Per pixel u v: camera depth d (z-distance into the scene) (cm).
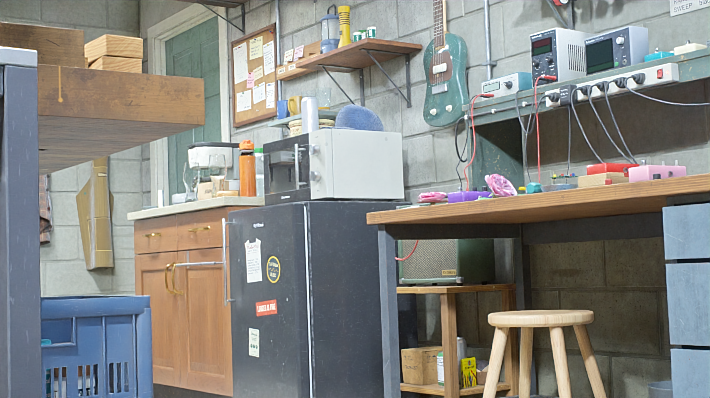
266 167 398.3
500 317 271.1
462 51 361.1
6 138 88.3
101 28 609.4
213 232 409.5
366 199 377.0
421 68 390.7
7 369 87.0
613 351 311.1
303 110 386.8
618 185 224.9
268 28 485.2
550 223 325.1
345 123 377.3
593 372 278.6
